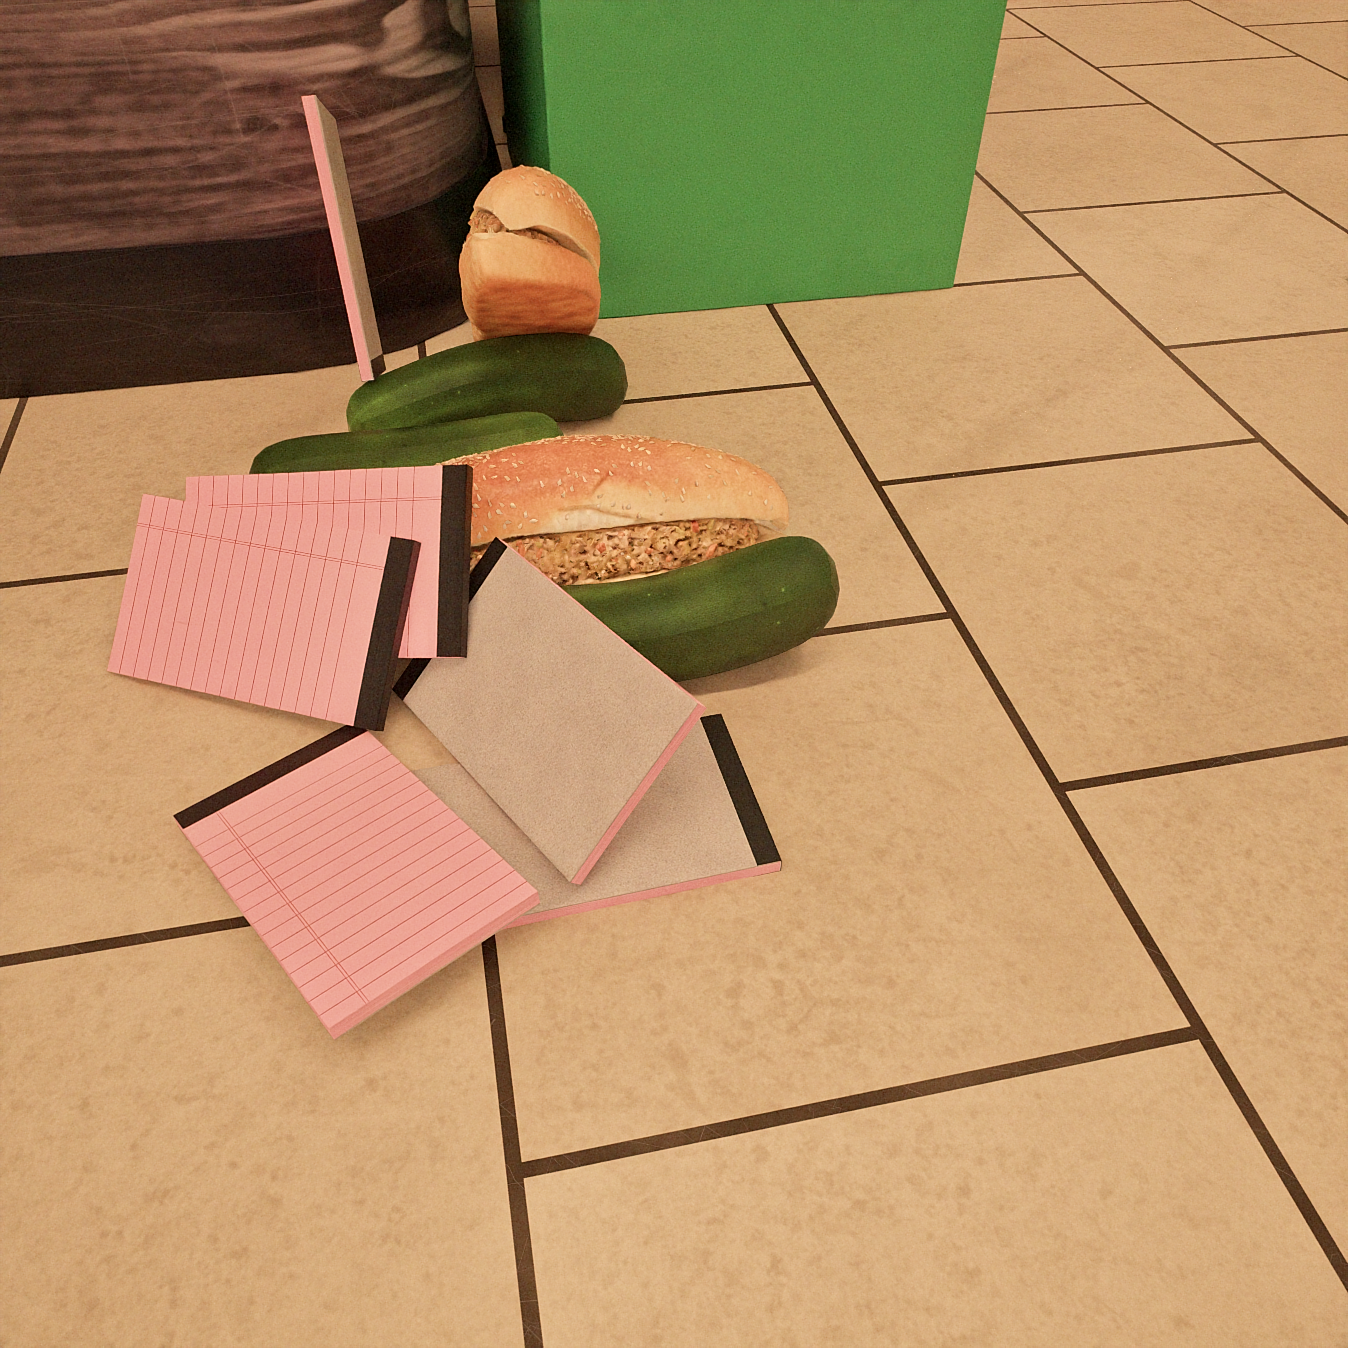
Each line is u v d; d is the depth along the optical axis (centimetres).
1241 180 88.8
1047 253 78.7
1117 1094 34.9
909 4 62.1
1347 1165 33.4
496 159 74.7
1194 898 40.2
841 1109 34.5
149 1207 32.2
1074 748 45.3
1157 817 42.8
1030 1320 30.4
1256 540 55.3
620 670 40.1
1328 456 60.7
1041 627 50.5
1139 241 80.3
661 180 65.8
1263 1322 30.4
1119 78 106.8
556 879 39.8
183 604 46.5
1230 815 42.9
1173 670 48.6
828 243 70.6
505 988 37.3
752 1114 34.4
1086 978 37.8
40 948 38.2
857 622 50.6
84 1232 31.7
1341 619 51.1
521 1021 36.5
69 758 44.4
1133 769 44.5
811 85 63.9
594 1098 34.7
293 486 46.2
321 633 44.8
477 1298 30.6
